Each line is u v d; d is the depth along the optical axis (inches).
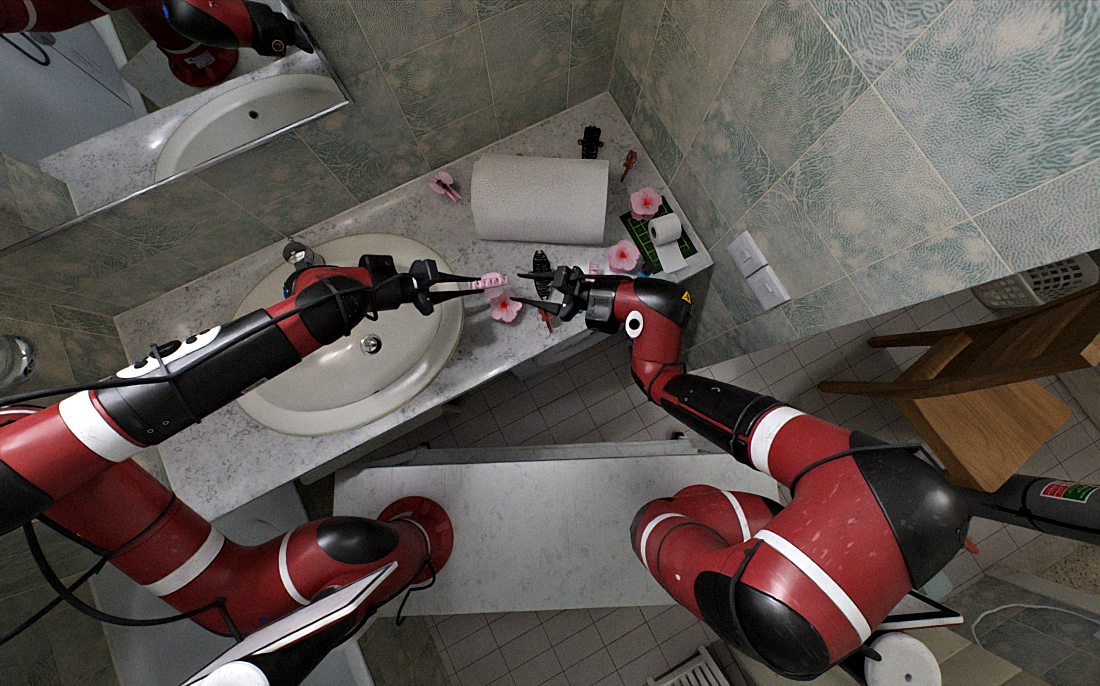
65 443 16.57
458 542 40.94
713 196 36.35
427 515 40.64
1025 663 53.96
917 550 12.90
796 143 25.97
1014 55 15.45
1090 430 73.18
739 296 40.00
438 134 38.57
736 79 27.96
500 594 40.14
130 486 23.41
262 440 37.92
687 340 56.92
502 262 41.04
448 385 38.88
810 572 13.10
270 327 20.57
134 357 39.19
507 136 43.36
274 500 52.50
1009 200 17.60
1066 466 72.08
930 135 19.13
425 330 43.66
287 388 41.04
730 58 27.59
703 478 42.12
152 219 32.29
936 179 19.75
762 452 18.72
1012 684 39.69
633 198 40.68
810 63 22.74
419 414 38.48
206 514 36.78
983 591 66.45
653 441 64.61
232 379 19.73
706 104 31.75
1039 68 15.02
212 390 19.29
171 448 37.75
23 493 16.01
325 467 53.91
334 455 37.72
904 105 19.53
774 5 23.08
